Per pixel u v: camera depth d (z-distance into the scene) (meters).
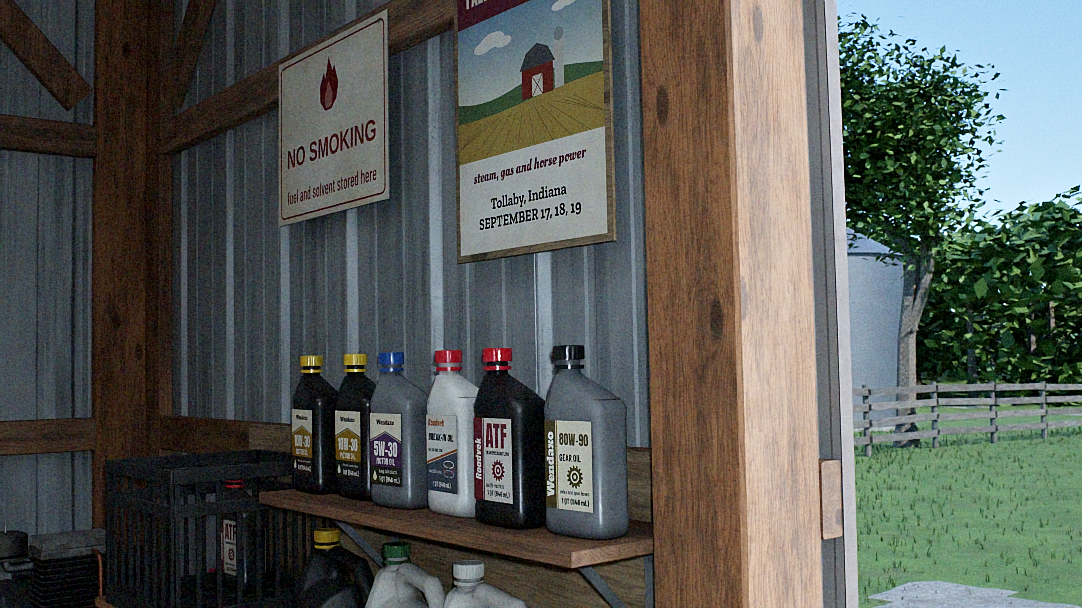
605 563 1.460
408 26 1.913
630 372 1.508
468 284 1.822
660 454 1.214
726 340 1.142
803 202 1.215
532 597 1.581
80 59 2.923
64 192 2.860
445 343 1.901
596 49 1.510
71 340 2.851
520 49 1.646
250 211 2.513
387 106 1.959
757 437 1.139
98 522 2.831
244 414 2.516
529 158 1.623
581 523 1.265
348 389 1.710
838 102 1.268
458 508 1.460
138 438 2.914
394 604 1.634
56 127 2.818
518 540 1.269
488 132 1.706
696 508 1.170
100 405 2.853
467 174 1.749
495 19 1.698
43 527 2.778
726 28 1.151
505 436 1.362
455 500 1.464
